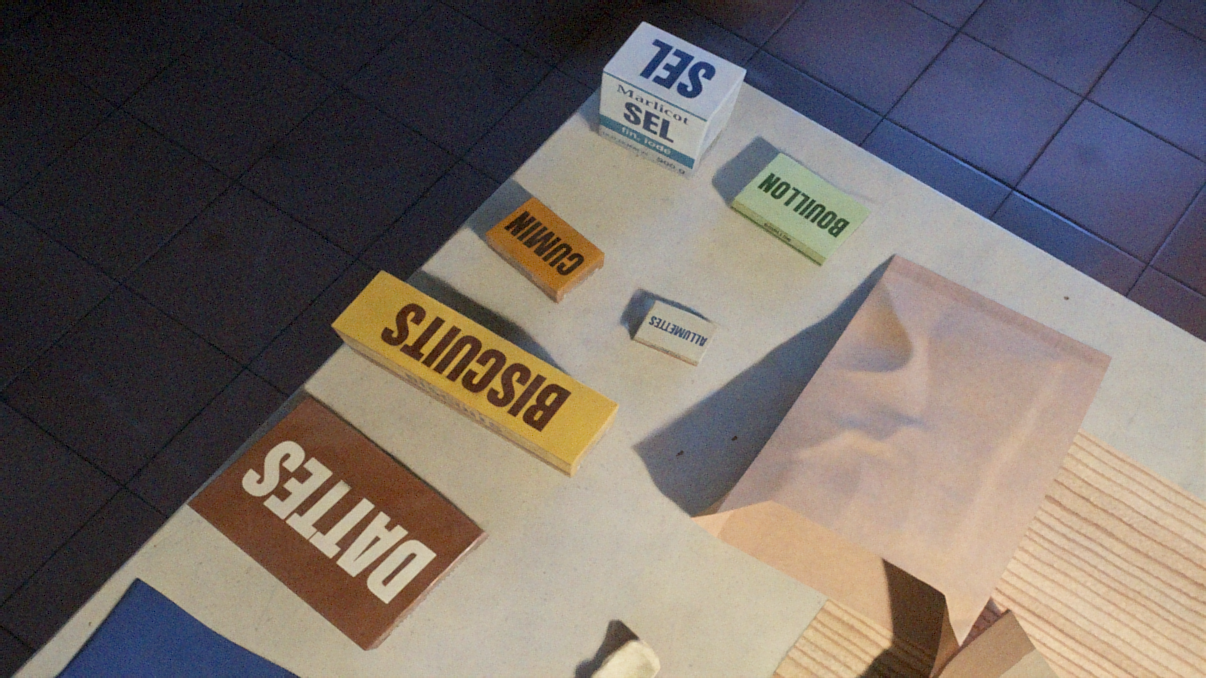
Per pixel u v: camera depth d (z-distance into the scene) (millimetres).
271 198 1573
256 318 1506
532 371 649
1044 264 773
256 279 1527
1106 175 1654
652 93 689
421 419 711
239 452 697
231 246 1543
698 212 775
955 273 767
